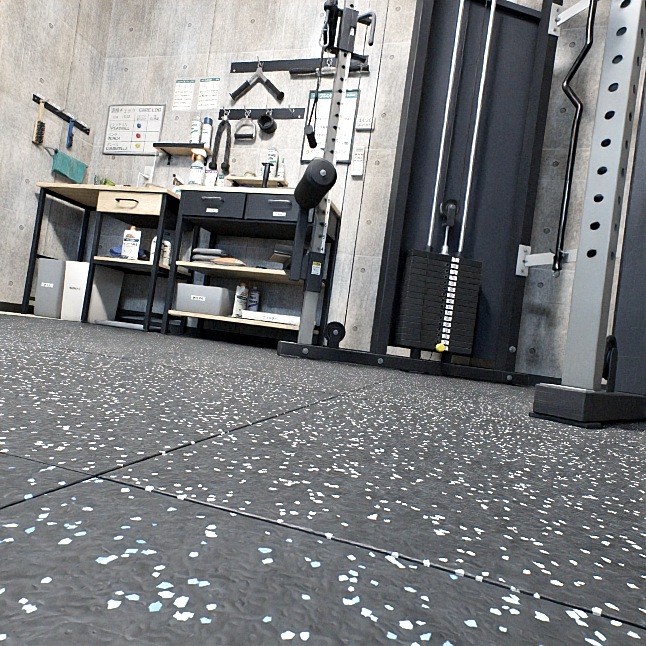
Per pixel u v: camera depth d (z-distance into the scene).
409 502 0.241
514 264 2.025
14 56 2.659
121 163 3.158
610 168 0.802
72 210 3.135
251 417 0.417
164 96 3.098
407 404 0.697
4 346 0.757
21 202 2.785
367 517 0.211
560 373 2.284
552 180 2.364
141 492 0.205
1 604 0.120
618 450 0.533
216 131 2.962
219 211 2.459
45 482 0.203
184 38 3.086
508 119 2.100
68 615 0.119
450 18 2.035
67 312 2.741
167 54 3.116
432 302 1.903
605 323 0.804
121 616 0.121
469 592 0.157
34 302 2.943
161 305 2.980
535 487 0.309
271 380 0.778
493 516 0.238
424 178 2.002
